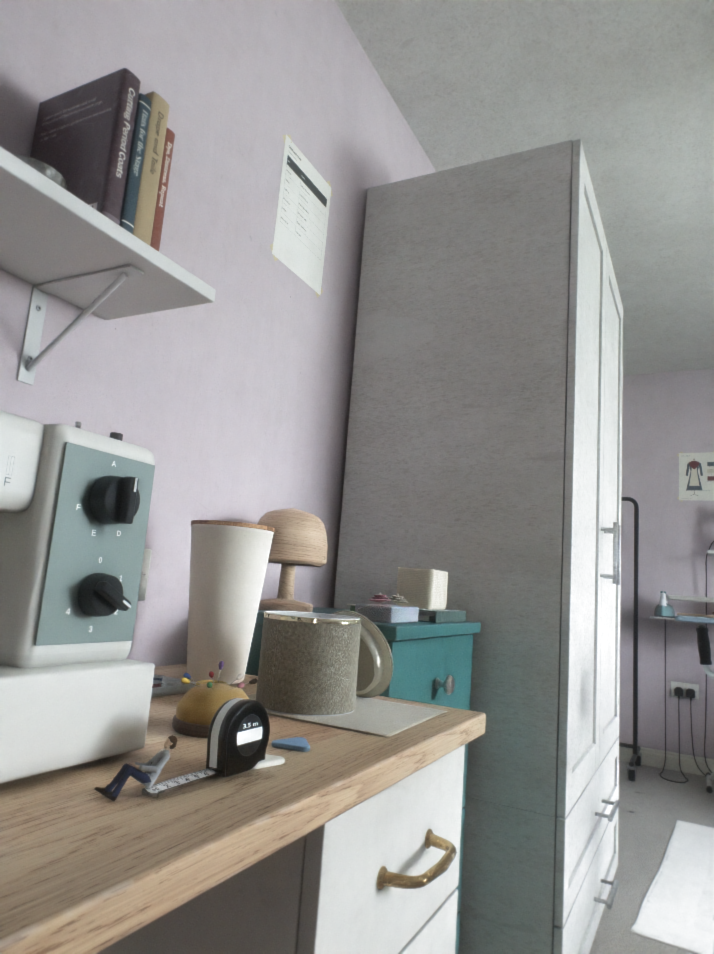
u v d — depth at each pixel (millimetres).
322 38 1637
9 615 502
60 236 773
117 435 614
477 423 1538
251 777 525
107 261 827
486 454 1514
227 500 1290
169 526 1148
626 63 1817
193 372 1206
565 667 1354
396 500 1598
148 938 609
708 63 1796
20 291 899
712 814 2977
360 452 1669
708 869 2326
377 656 878
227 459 1291
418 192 1733
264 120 1413
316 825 497
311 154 1585
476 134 2143
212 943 578
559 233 1531
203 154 1236
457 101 2006
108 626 557
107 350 1031
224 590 958
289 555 1194
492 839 1356
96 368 1012
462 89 1957
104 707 524
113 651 564
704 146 2118
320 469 1609
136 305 958
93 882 331
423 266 1684
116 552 566
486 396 1540
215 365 1262
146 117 869
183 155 1188
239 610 966
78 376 982
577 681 1490
